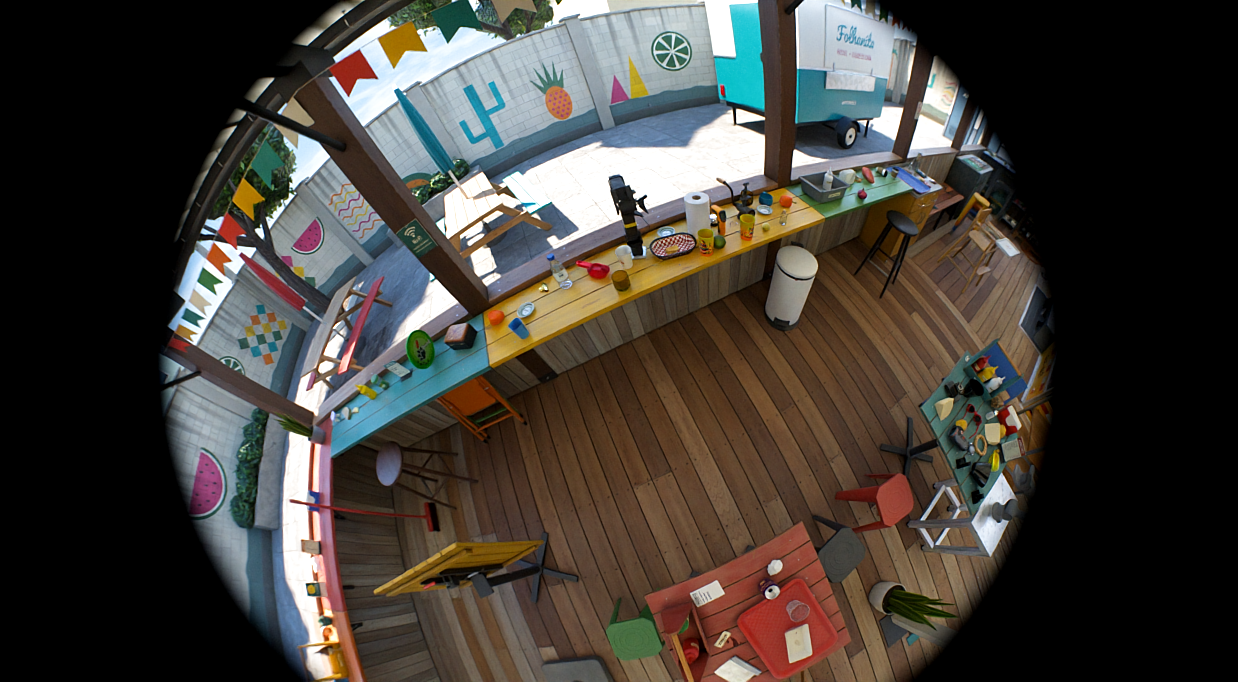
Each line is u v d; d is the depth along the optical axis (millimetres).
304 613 1547
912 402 1437
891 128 3523
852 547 909
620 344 2359
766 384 1910
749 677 578
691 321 2314
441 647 1368
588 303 1395
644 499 1769
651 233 1536
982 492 519
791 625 658
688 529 1599
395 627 1261
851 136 2915
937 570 771
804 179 1366
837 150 3201
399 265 4556
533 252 3312
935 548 789
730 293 2324
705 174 3348
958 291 1591
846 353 1811
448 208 3202
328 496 1269
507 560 1287
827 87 2244
